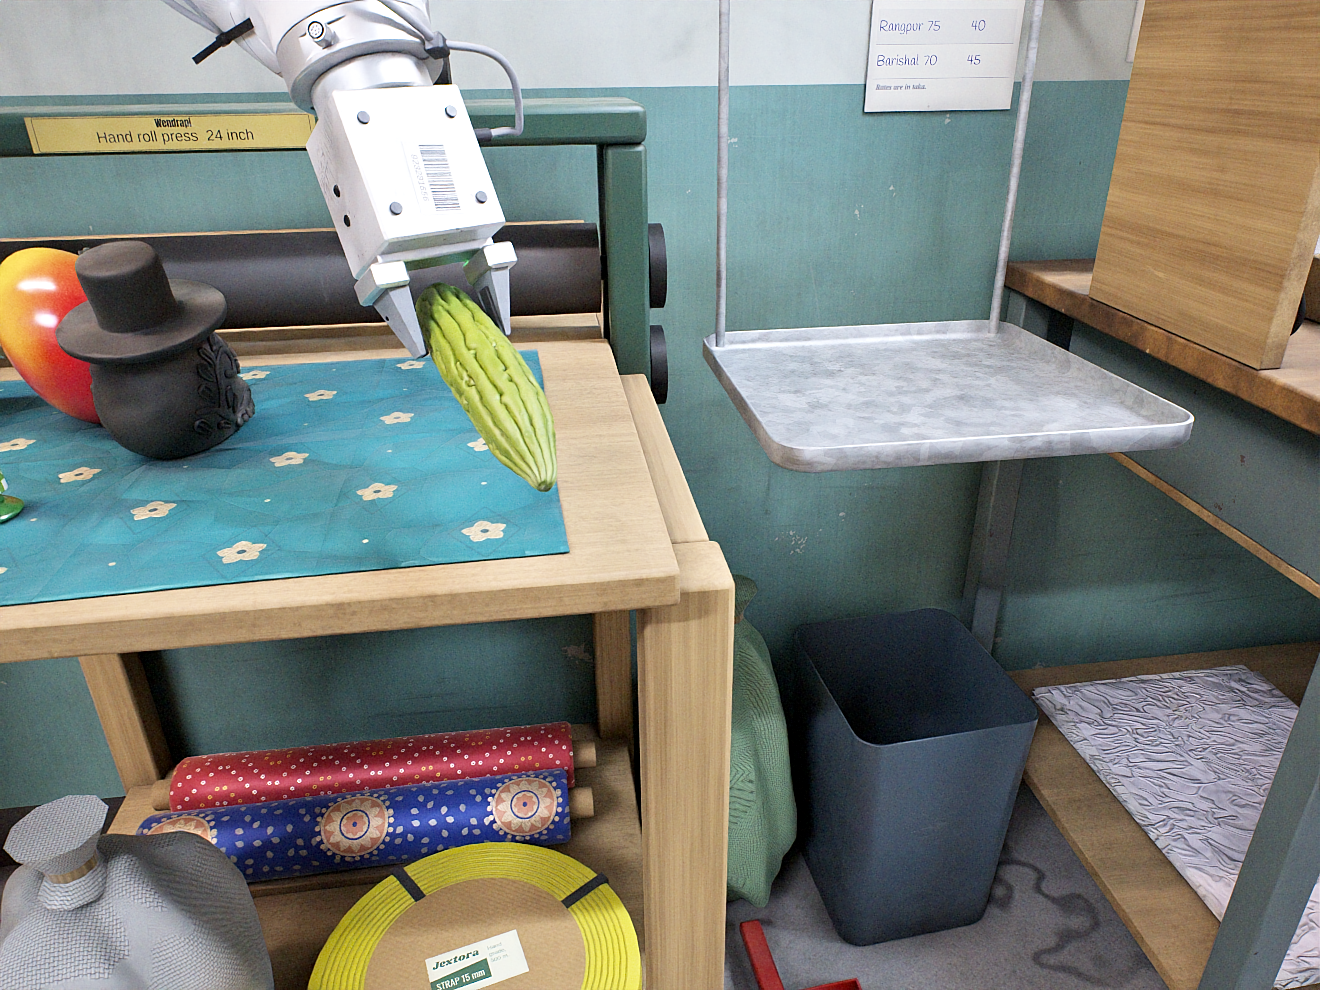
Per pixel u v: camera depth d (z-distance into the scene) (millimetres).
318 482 541
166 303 533
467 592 438
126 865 756
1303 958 976
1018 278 1145
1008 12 1052
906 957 1221
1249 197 768
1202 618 1495
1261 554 848
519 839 1110
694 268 1131
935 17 1043
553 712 1392
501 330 480
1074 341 1121
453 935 919
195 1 492
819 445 719
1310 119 703
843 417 777
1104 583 1435
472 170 458
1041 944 1237
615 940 918
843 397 826
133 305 518
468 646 1320
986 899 1248
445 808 1101
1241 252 781
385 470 556
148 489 534
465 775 1179
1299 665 1459
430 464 563
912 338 1000
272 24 438
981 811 1154
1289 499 811
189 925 750
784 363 926
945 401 812
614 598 451
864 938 1224
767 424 764
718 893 593
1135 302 924
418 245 450
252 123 680
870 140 1095
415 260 455
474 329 436
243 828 1071
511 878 984
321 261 750
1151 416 766
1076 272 1115
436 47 446
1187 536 1419
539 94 1022
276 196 1029
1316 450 779
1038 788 1223
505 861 1004
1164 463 973
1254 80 754
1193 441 927
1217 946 885
